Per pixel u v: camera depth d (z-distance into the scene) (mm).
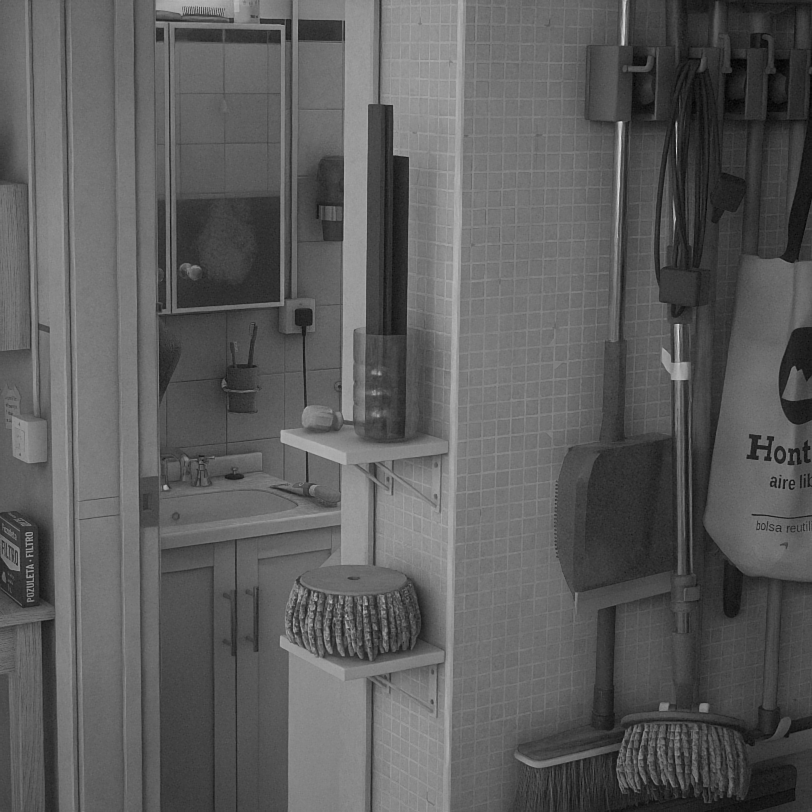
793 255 2504
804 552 2528
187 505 4230
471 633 2436
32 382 3524
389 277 2329
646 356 2519
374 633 2363
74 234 3299
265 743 4112
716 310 2573
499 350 2388
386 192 2312
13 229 3459
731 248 2570
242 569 4002
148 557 3478
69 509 3397
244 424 4450
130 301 3363
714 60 2421
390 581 2416
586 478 2388
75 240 3302
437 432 2399
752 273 2530
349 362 2533
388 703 2556
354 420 2535
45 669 3595
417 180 2387
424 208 2379
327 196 4373
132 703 3495
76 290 3318
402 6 2381
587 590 2416
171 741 3985
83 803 3488
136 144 3334
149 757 3546
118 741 3505
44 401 3483
